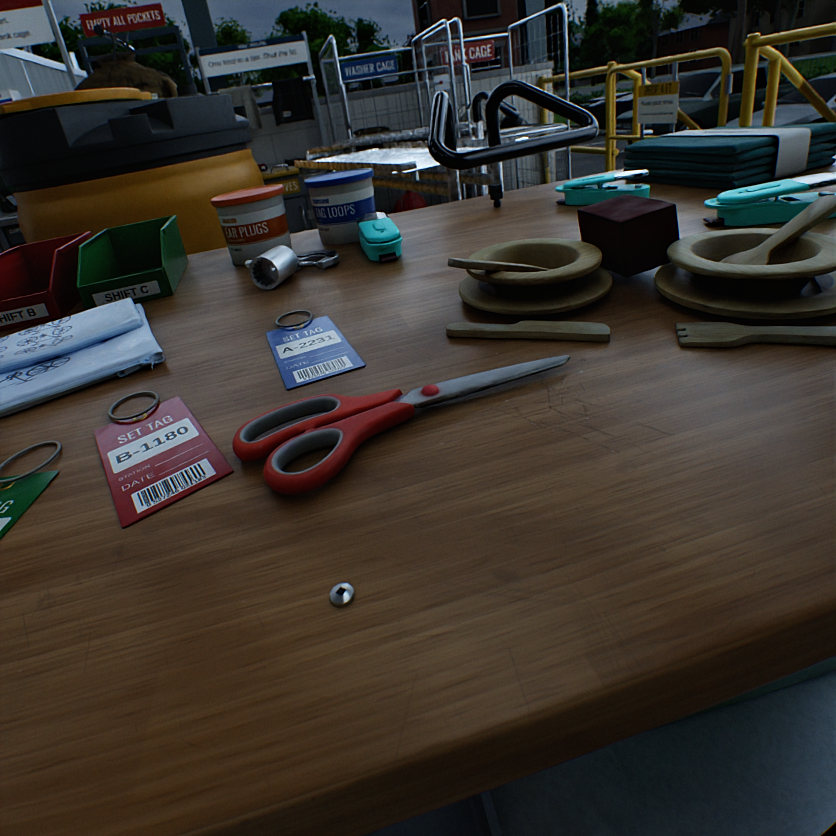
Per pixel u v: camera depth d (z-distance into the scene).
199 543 0.230
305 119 3.397
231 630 0.186
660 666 0.152
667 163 0.760
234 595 0.201
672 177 0.768
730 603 0.165
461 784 0.149
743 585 0.170
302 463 0.274
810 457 0.218
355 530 0.223
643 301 0.395
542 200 0.802
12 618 0.206
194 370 0.409
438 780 0.146
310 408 0.311
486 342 0.373
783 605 0.162
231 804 0.136
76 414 0.370
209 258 0.794
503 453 0.255
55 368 0.441
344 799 0.140
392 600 0.188
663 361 0.310
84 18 3.034
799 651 0.164
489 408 0.294
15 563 0.236
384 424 0.283
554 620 0.170
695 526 0.195
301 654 0.173
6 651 0.192
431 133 0.863
